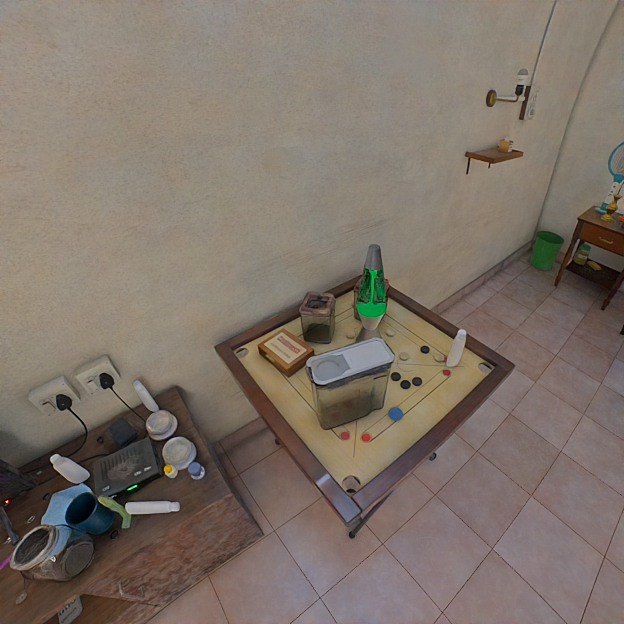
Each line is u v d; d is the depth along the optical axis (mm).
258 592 993
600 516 1102
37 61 495
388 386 941
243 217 948
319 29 769
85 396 882
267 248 1059
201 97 698
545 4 1274
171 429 930
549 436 1399
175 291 926
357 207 1215
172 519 730
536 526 1101
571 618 892
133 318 877
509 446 1386
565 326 1989
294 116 874
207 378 1173
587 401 1525
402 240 1495
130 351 919
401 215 1400
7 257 602
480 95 1318
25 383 745
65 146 577
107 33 529
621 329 1884
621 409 1465
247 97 765
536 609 911
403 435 815
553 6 1315
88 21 508
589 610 905
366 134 1062
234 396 1313
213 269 972
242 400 1357
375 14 834
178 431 938
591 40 1708
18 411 764
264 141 862
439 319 1129
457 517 1167
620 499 1143
